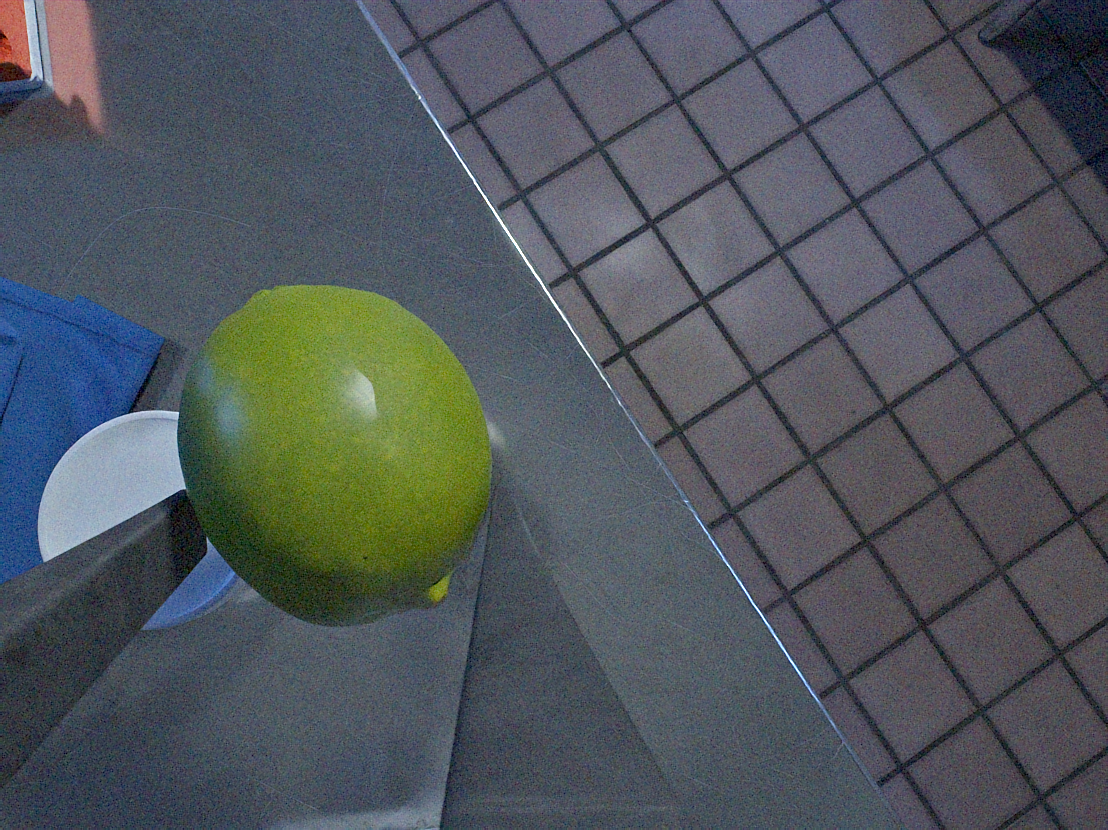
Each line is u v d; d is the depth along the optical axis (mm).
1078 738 1181
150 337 284
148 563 129
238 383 122
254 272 303
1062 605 1202
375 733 286
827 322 1239
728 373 1223
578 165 1251
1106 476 1226
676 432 1211
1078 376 1242
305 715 286
